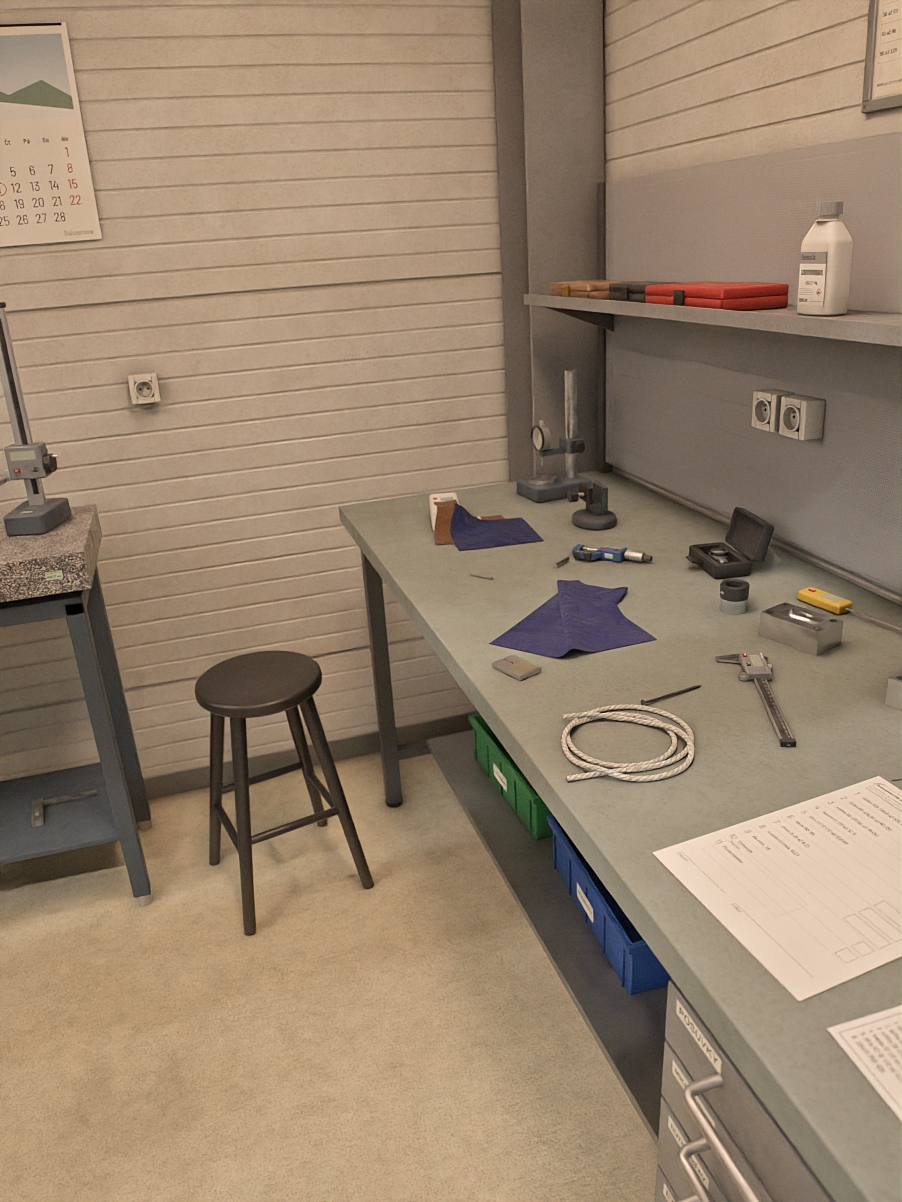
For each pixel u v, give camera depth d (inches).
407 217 86.79
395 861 86.95
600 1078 62.57
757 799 37.18
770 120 60.15
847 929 29.78
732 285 57.53
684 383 73.53
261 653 82.67
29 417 82.69
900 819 35.15
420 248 88.17
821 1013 26.65
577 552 66.08
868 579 58.76
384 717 91.48
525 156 80.46
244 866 76.86
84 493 86.51
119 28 74.26
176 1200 55.59
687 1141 31.11
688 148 69.94
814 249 49.61
